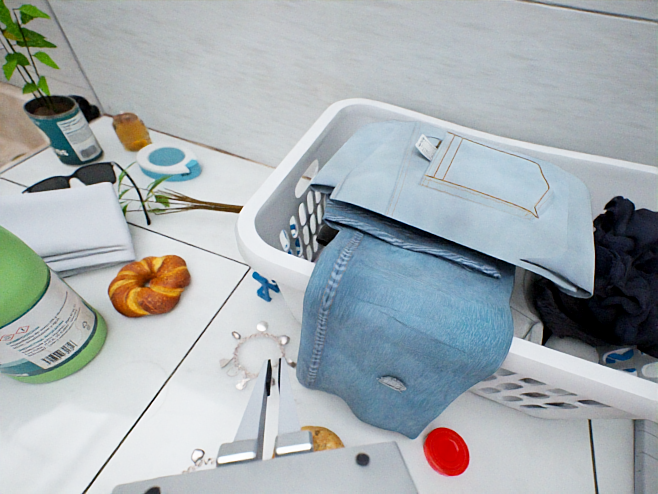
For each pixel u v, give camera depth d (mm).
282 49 544
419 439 431
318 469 147
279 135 672
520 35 428
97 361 461
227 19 542
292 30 518
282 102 614
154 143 715
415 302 295
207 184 693
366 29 481
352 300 300
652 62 407
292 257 324
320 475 144
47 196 509
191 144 771
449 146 376
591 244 339
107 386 443
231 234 615
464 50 459
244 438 175
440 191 340
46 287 366
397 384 335
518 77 460
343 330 320
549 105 472
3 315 331
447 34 452
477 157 371
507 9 414
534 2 404
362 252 340
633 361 408
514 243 319
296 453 163
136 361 464
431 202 333
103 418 420
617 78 427
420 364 317
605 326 395
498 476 414
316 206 523
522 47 436
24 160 693
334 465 148
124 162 714
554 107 471
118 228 542
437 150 369
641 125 454
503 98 484
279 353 484
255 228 346
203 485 143
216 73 620
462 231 328
